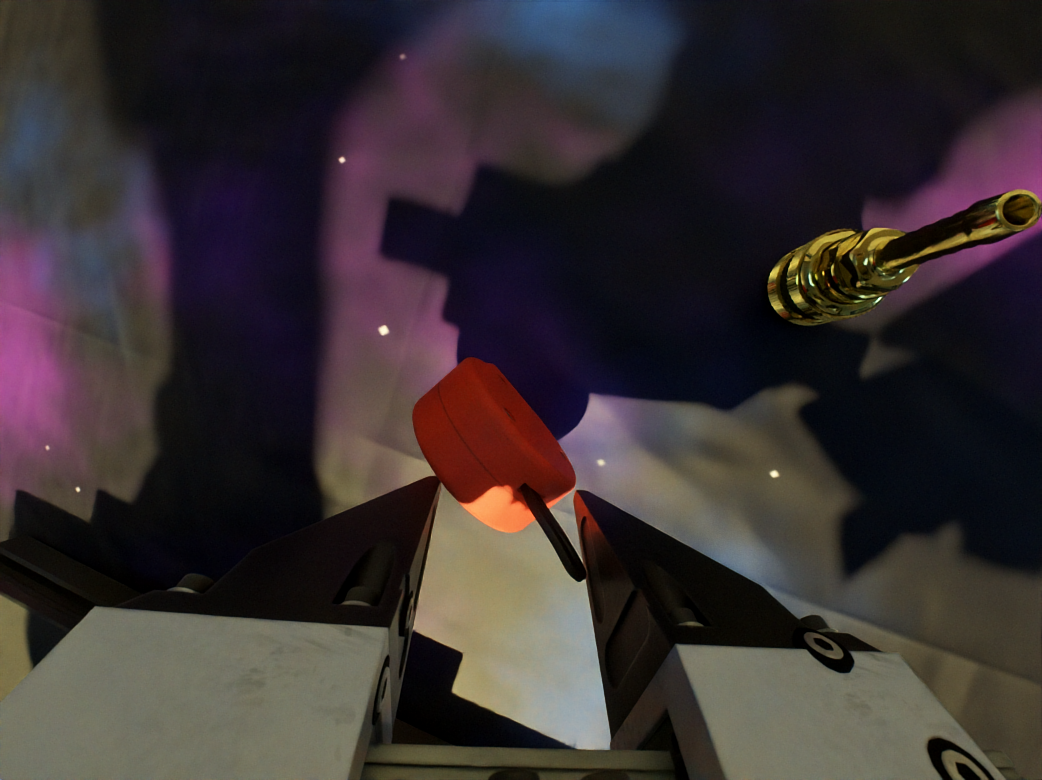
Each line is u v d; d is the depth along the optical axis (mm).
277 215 187
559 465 123
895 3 144
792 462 156
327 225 183
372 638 52
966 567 147
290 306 188
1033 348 141
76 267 207
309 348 187
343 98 180
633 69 160
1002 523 145
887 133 146
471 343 174
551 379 169
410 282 178
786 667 57
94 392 208
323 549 73
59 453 214
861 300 122
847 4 147
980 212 82
